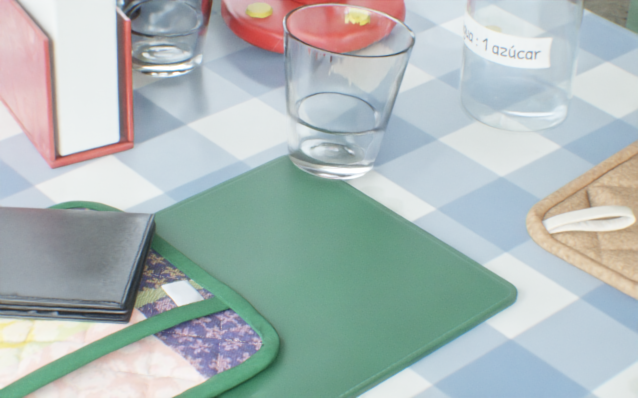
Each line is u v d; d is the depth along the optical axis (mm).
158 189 983
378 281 902
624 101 1104
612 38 1187
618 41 1183
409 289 897
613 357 857
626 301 901
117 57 999
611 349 863
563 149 1044
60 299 832
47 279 849
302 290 892
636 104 1101
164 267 896
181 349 834
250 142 1035
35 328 832
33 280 848
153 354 831
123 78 998
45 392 799
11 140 1026
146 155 1017
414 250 930
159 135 1038
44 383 792
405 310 880
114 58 981
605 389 833
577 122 1075
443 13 1210
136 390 804
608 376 843
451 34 1180
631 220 950
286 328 862
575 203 973
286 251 924
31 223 903
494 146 1043
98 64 977
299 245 930
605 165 1014
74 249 878
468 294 895
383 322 870
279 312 874
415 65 1136
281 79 1110
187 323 854
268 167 1002
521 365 848
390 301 887
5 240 885
